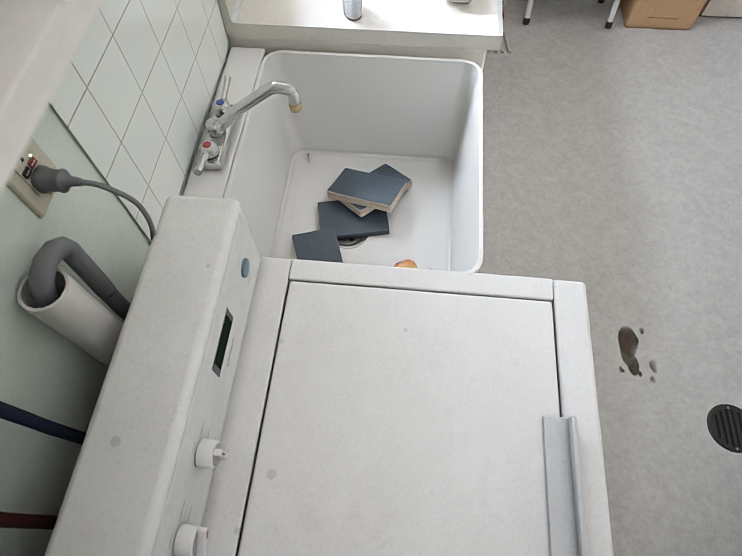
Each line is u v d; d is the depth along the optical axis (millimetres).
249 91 1179
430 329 835
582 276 1908
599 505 712
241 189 1117
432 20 1198
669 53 2444
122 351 650
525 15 2516
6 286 610
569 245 1970
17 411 583
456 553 687
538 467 734
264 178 1265
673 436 1639
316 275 887
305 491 726
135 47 835
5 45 212
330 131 1437
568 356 811
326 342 828
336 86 1307
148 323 667
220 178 1065
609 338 1794
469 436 756
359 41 1218
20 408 649
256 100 1026
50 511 723
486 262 1944
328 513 713
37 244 656
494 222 2026
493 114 2289
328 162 1489
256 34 1229
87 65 718
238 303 781
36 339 668
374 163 1484
